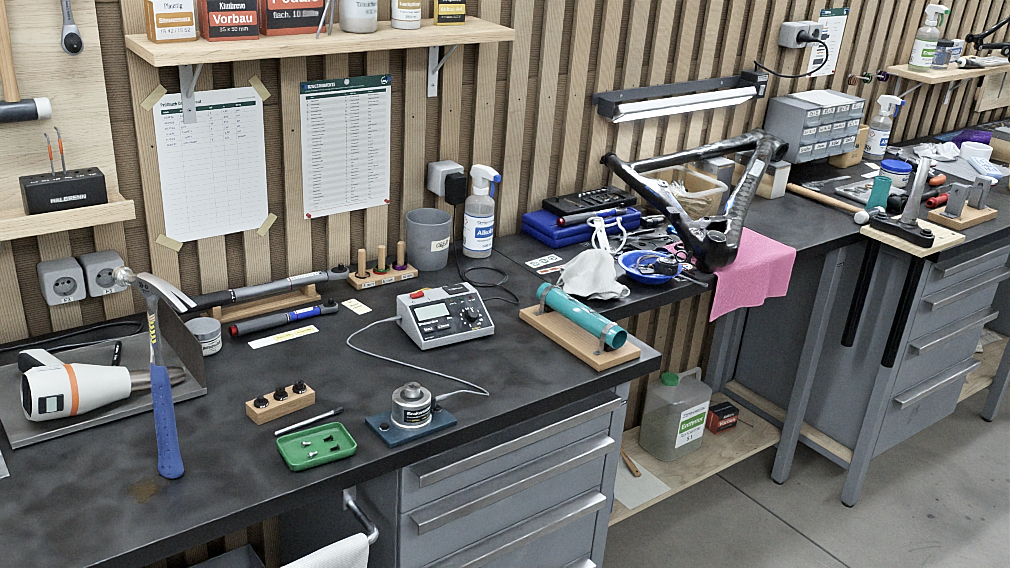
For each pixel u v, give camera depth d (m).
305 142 1.843
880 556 2.626
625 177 2.316
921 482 2.963
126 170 1.660
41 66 1.459
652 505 2.760
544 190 2.313
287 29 1.639
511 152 2.194
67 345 1.624
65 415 1.403
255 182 1.810
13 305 1.618
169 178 1.699
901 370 2.625
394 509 1.567
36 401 1.360
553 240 2.181
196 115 1.683
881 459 3.064
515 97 2.133
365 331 1.762
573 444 1.779
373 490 1.624
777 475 2.885
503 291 1.964
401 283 1.963
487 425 1.529
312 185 1.892
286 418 1.483
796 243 2.338
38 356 1.495
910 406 2.778
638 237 2.266
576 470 1.821
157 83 1.618
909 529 2.745
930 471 3.022
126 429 1.425
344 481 1.377
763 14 2.564
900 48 3.096
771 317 2.948
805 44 2.663
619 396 1.810
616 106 2.266
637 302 1.971
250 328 1.707
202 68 1.656
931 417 2.926
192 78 1.647
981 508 2.862
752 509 2.777
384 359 1.672
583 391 1.655
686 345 3.025
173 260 1.771
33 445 1.373
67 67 1.483
